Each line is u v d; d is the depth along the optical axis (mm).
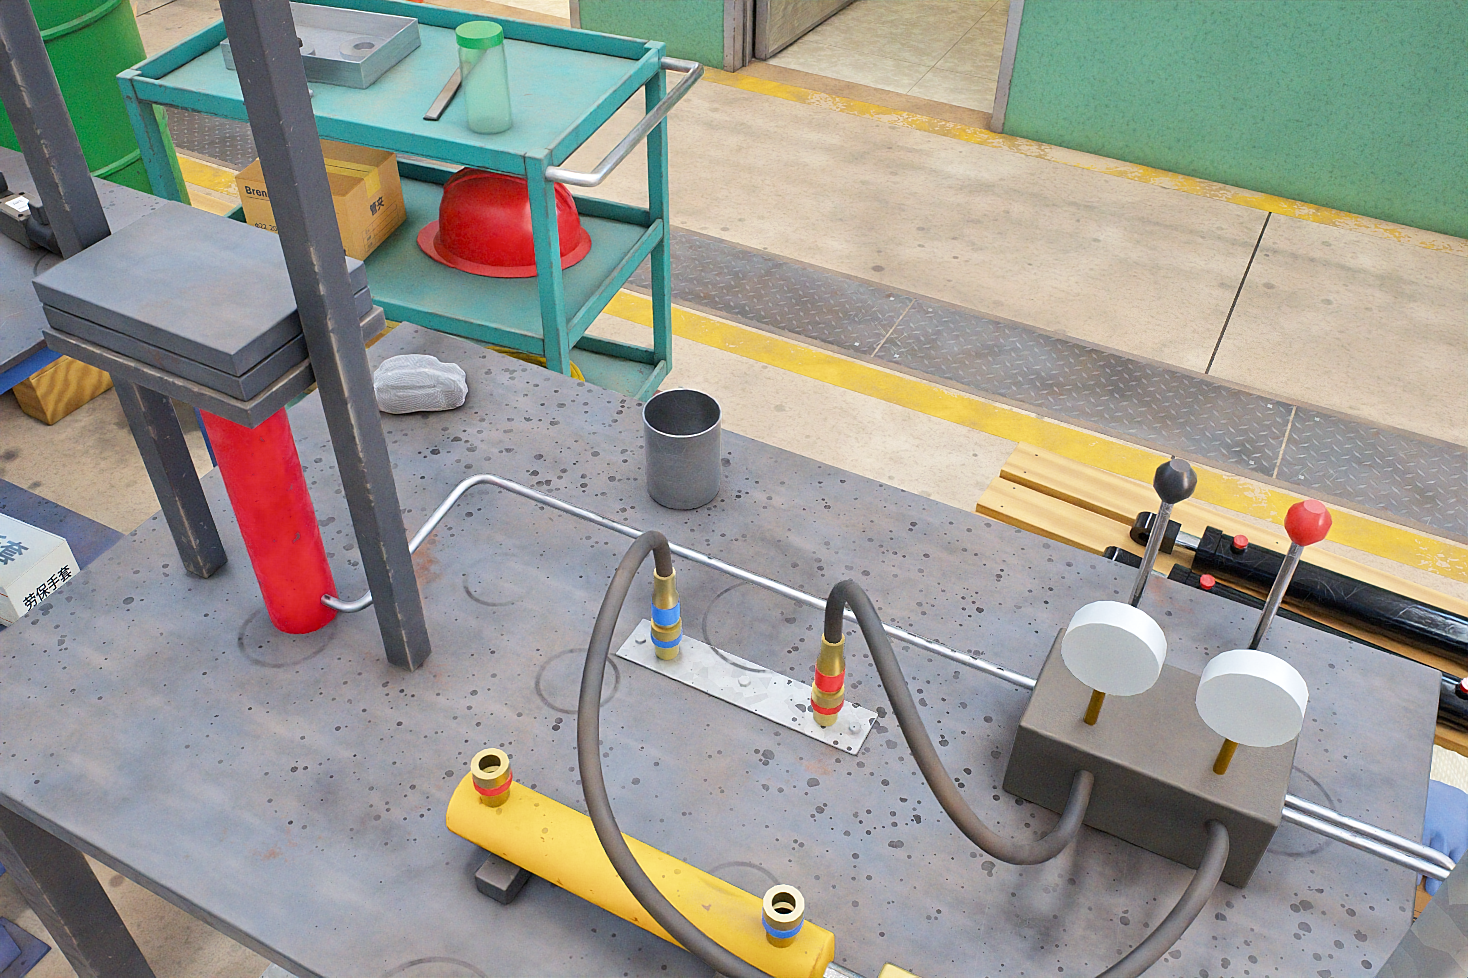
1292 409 2754
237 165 3539
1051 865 990
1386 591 2040
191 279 927
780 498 1312
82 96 2492
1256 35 3271
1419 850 954
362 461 963
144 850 988
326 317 875
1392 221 3385
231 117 1960
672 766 1055
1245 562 2101
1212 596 1214
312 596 1140
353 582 1212
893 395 2772
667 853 993
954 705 1109
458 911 952
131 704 1097
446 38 2208
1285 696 864
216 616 1176
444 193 2227
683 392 1290
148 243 965
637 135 1905
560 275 1950
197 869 976
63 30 2404
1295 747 970
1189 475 963
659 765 1056
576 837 915
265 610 1183
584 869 903
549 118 1973
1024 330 2971
